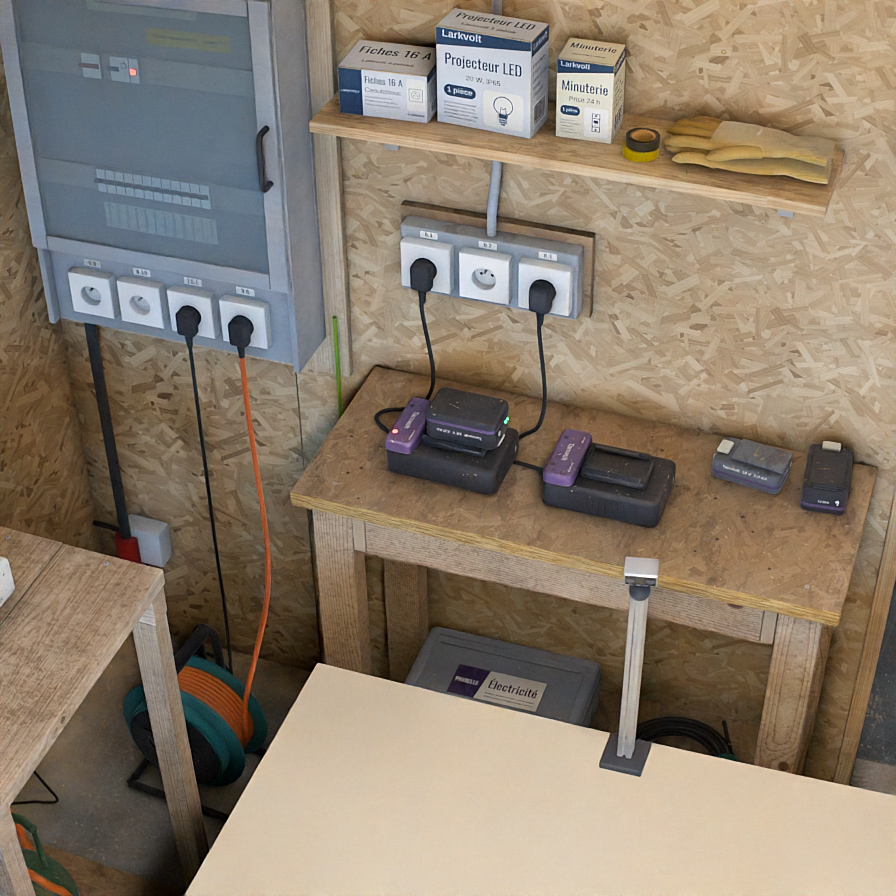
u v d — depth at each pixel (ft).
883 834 7.278
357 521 9.096
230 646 11.029
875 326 8.637
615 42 8.196
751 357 9.023
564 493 8.794
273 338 9.597
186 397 10.649
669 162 8.004
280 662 11.882
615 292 9.079
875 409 8.939
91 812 10.812
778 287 8.706
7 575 8.225
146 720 10.521
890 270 8.412
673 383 9.302
